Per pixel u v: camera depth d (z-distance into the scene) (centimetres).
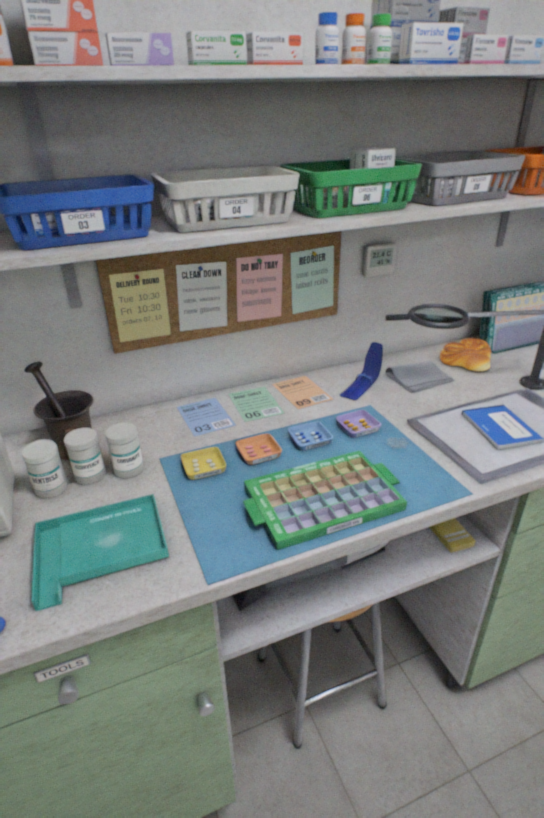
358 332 146.6
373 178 102.1
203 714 95.7
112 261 110.9
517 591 128.5
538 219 152.1
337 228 101.7
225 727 106.8
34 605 77.9
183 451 113.8
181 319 123.1
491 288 158.1
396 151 124.9
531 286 152.5
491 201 116.3
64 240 87.5
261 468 107.6
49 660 78.5
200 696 97.2
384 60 93.5
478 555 117.9
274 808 131.3
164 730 98.9
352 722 149.0
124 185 100.9
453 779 136.0
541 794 132.7
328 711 151.8
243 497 99.9
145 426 122.9
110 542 89.4
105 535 90.9
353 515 91.8
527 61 104.4
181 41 97.8
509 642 141.7
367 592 109.8
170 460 110.7
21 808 93.4
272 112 110.0
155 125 102.8
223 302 125.1
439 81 120.7
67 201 83.6
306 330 139.6
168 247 90.9
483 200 116.9
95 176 103.0
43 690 81.1
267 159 114.2
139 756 99.9
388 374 142.0
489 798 132.2
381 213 107.2
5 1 85.9
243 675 161.8
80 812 101.3
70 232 86.9
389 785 135.2
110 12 91.7
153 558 85.8
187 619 86.1
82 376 121.8
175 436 118.9
